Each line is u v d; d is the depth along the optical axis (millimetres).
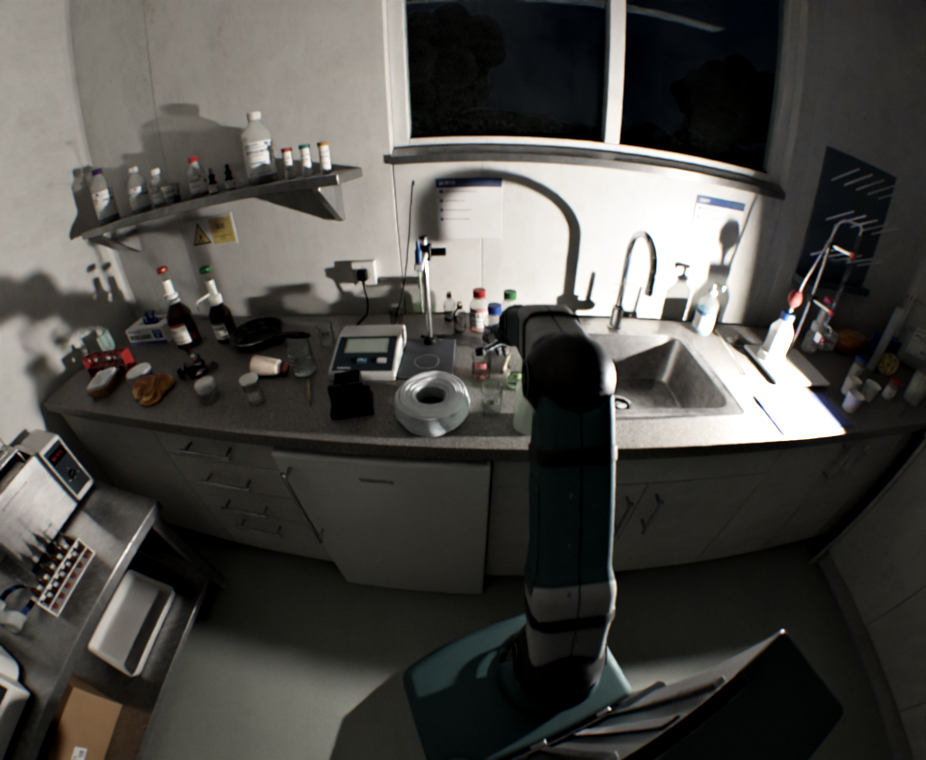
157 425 810
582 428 327
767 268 1093
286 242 1181
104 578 648
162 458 974
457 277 1234
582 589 305
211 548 1371
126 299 1306
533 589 321
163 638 868
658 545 1061
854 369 877
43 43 523
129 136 912
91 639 740
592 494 321
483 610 1220
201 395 847
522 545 1060
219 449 897
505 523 985
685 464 812
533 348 370
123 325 1302
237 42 770
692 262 1125
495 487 886
